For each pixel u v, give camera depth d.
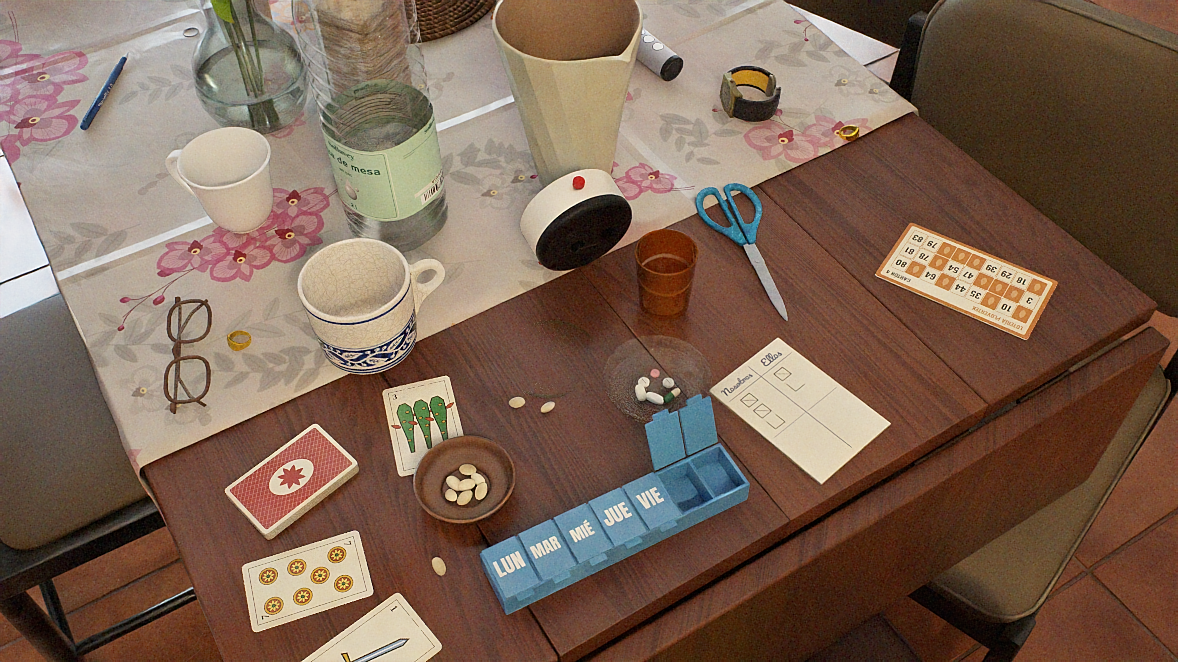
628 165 1.174
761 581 0.894
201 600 0.867
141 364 1.018
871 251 1.087
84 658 1.449
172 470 0.945
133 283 1.083
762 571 0.899
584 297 1.059
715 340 1.021
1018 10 1.204
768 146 1.188
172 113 1.250
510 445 0.952
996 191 1.137
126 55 1.310
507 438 0.957
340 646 0.839
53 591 1.525
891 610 1.653
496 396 0.986
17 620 1.309
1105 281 1.055
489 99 1.252
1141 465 1.803
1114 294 1.044
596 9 1.074
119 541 1.296
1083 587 1.668
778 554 0.909
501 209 1.137
